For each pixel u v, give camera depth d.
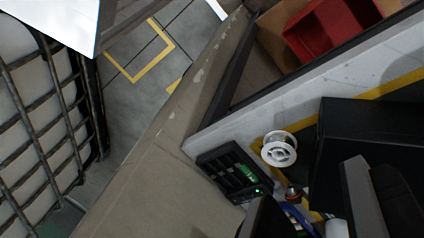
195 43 1.326
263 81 0.974
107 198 0.436
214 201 0.543
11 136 1.167
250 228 0.083
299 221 0.520
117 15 0.454
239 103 0.616
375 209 0.058
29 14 0.398
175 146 0.526
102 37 0.411
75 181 1.731
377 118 0.325
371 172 0.076
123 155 2.078
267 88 0.569
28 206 1.364
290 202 0.482
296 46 0.946
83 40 0.400
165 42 1.369
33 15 0.397
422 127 0.305
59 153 1.514
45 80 1.260
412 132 0.301
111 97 1.721
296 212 0.525
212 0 1.175
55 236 2.637
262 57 1.064
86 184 2.536
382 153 0.302
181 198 0.485
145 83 1.572
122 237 0.380
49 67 1.231
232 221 0.558
